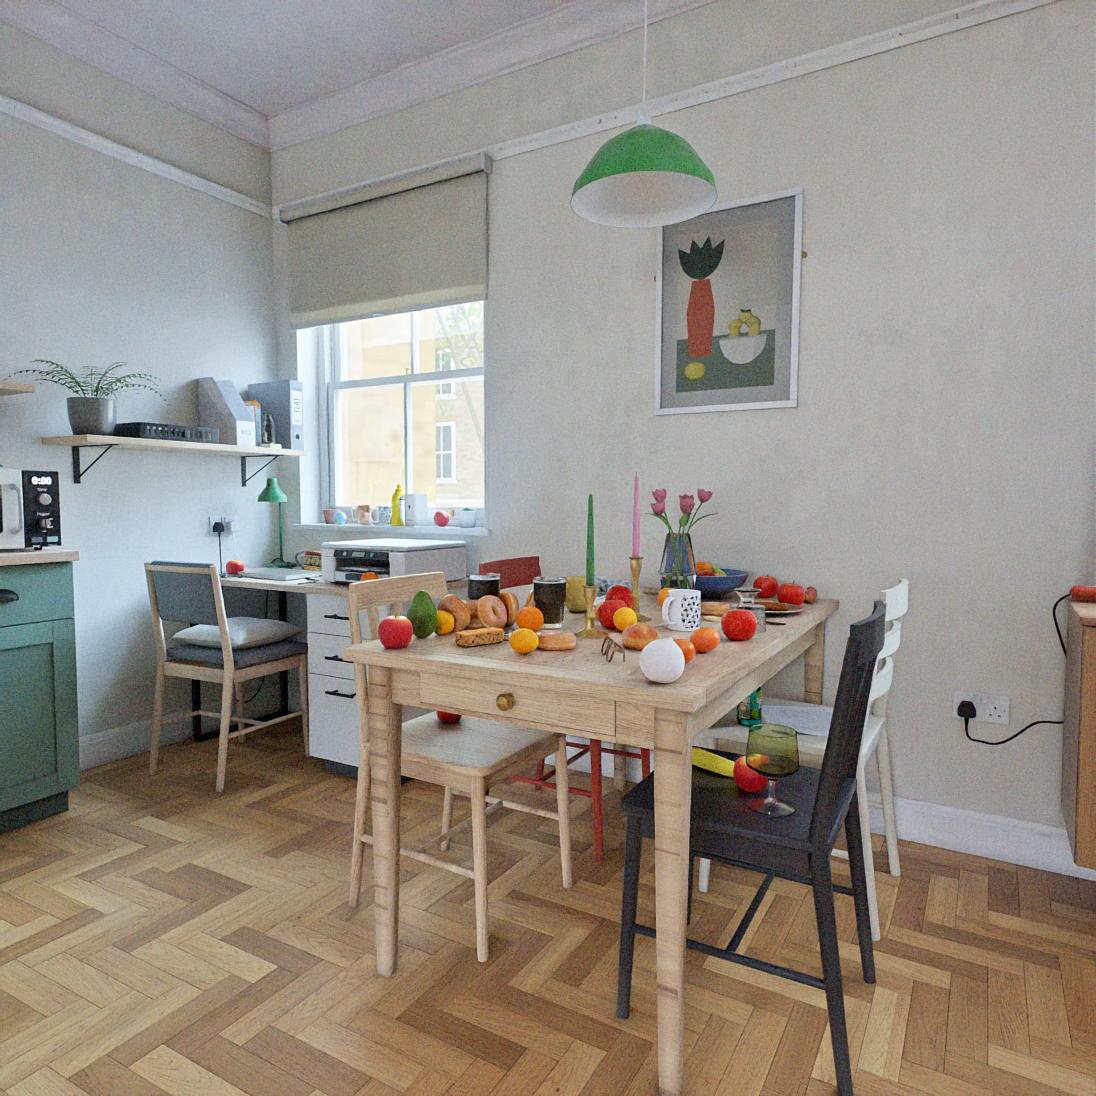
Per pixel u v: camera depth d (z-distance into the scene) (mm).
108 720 3119
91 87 2993
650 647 1332
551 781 2891
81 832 2470
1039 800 2242
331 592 2832
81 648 3017
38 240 2843
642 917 1961
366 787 1967
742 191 2577
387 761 1678
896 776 2431
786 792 1611
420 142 3251
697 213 2085
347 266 3479
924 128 2298
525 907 2007
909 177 2324
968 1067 1465
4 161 2745
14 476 2430
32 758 2489
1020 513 2225
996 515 2255
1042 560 2204
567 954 1803
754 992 1671
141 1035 1546
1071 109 2121
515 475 3099
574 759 2573
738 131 2574
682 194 2096
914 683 2390
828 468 2483
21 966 1776
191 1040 1530
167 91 3230
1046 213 2159
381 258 3375
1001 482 2244
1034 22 2154
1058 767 2213
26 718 2469
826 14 2420
